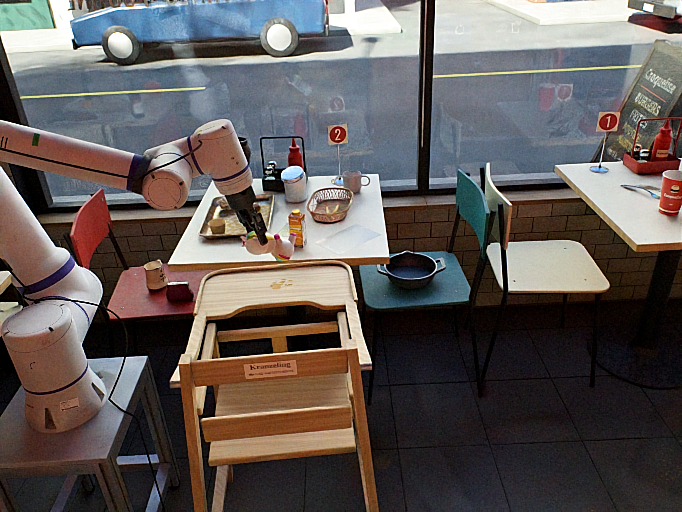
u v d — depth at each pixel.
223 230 1.948
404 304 2.034
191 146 1.380
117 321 2.057
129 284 2.243
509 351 2.481
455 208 2.279
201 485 1.299
